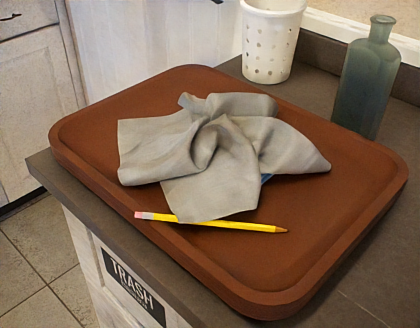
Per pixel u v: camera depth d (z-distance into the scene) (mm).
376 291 435
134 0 1138
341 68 770
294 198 500
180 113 621
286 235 457
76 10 1382
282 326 405
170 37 1103
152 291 577
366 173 535
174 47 1111
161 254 469
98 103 627
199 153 506
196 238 450
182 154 484
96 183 500
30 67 1431
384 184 506
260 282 407
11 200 1627
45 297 1438
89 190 546
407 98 708
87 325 1361
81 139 585
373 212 462
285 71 749
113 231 494
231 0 888
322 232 460
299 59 826
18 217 1716
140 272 469
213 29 978
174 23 1066
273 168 498
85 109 615
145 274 460
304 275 400
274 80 751
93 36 1383
